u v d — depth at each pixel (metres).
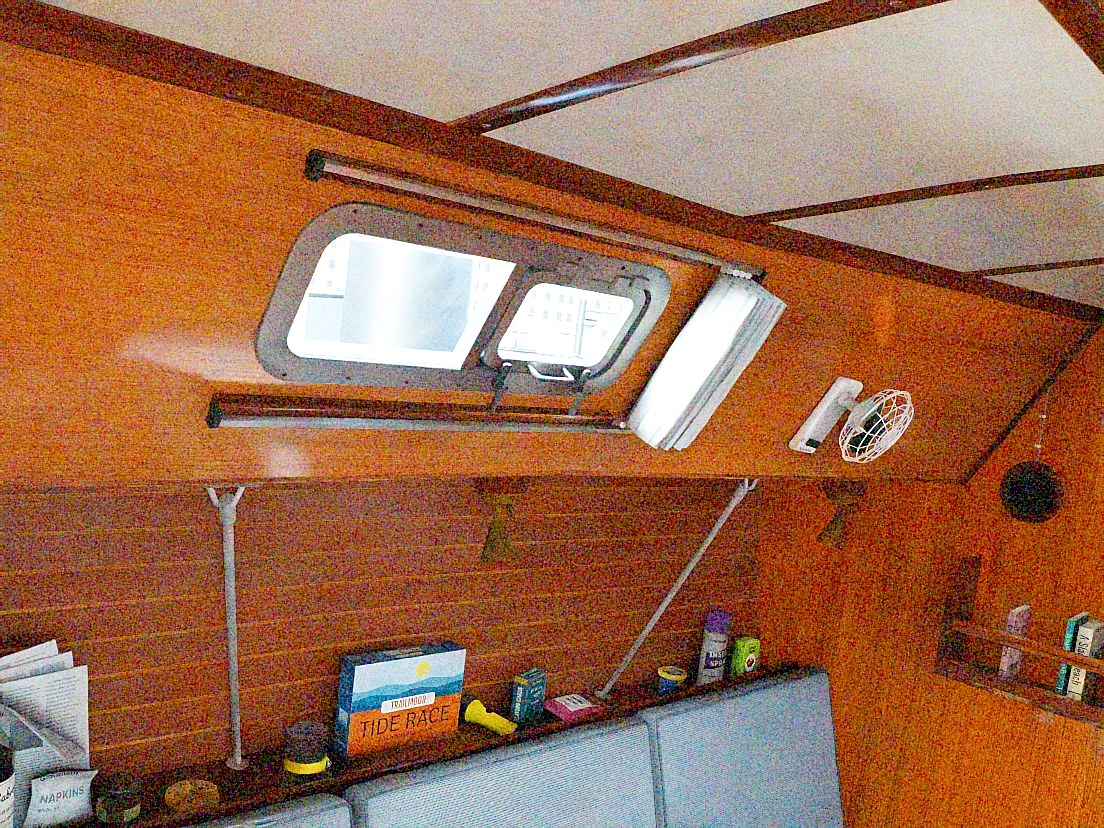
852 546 2.440
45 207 0.808
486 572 2.088
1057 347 2.036
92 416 0.980
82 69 0.751
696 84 0.857
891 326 1.721
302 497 1.809
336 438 1.217
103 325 0.917
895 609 2.351
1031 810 2.099
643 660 2.363
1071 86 0.806
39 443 0.964
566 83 0.859
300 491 1.807
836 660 2.460
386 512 1.938
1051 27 0.687
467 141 1.016
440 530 2.016
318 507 1.832
